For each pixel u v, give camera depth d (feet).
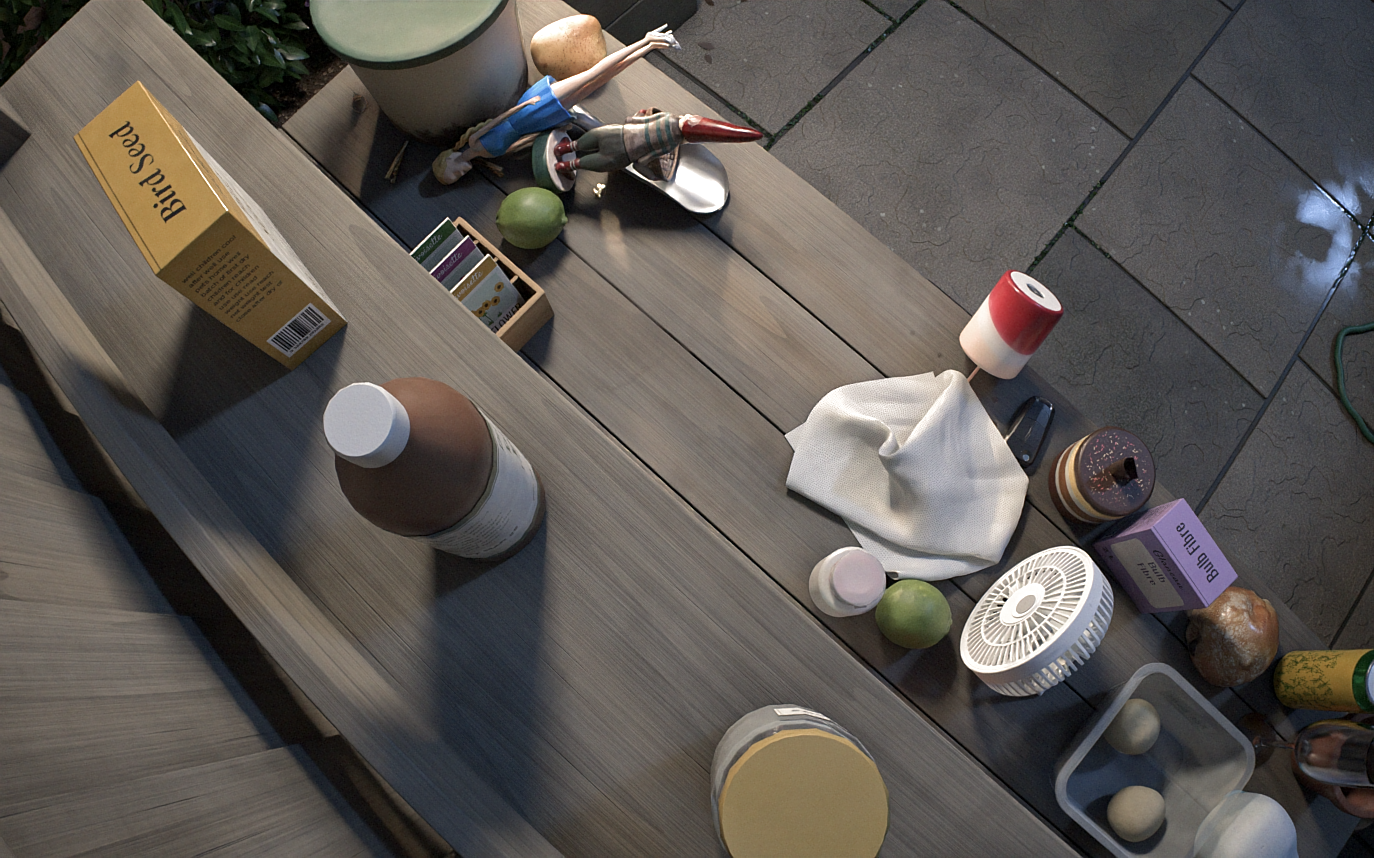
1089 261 6.045
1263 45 6.505
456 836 1.346
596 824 1.655
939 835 1.640
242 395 1.856
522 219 2.874
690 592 1.755
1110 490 2.595
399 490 1.202
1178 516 2.395
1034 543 2.809
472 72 2.766
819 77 6.389
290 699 1.692
